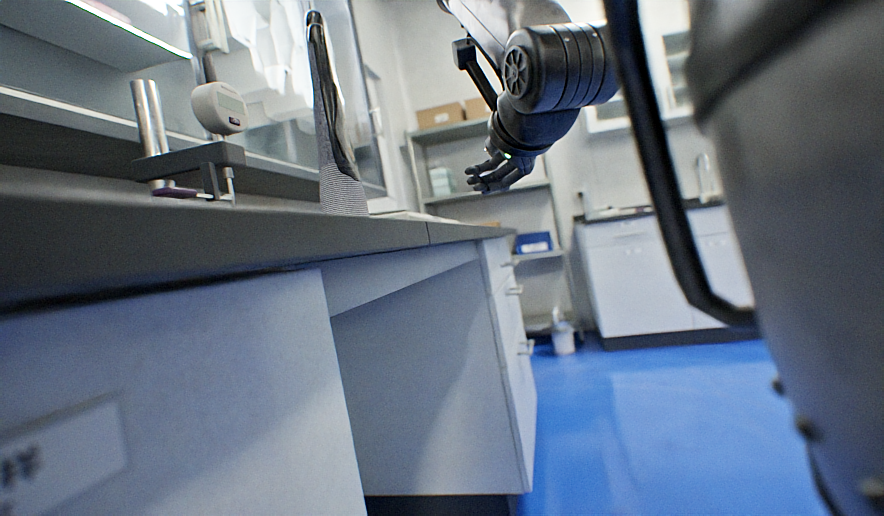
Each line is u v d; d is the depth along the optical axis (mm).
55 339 133
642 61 136
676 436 1435
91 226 103
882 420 72
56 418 128
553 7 345
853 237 66
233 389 198
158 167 484
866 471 82
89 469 134
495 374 1081
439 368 1112
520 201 3170
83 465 132
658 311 2359
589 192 3063
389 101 2947
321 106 393
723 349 2229
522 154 403
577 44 299
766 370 1878
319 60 383
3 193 88
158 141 497
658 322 2360
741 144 94
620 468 1297
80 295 162
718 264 2288
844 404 81
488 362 1084
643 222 2363
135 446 150
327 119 392
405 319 1129
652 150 147
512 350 1241
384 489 1155
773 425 1419
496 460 1087
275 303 240
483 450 1093
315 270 287
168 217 125
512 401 1076
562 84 304
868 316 67
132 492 147
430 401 1120
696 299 155
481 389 1090
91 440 136
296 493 226
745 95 87
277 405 225
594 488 1217
